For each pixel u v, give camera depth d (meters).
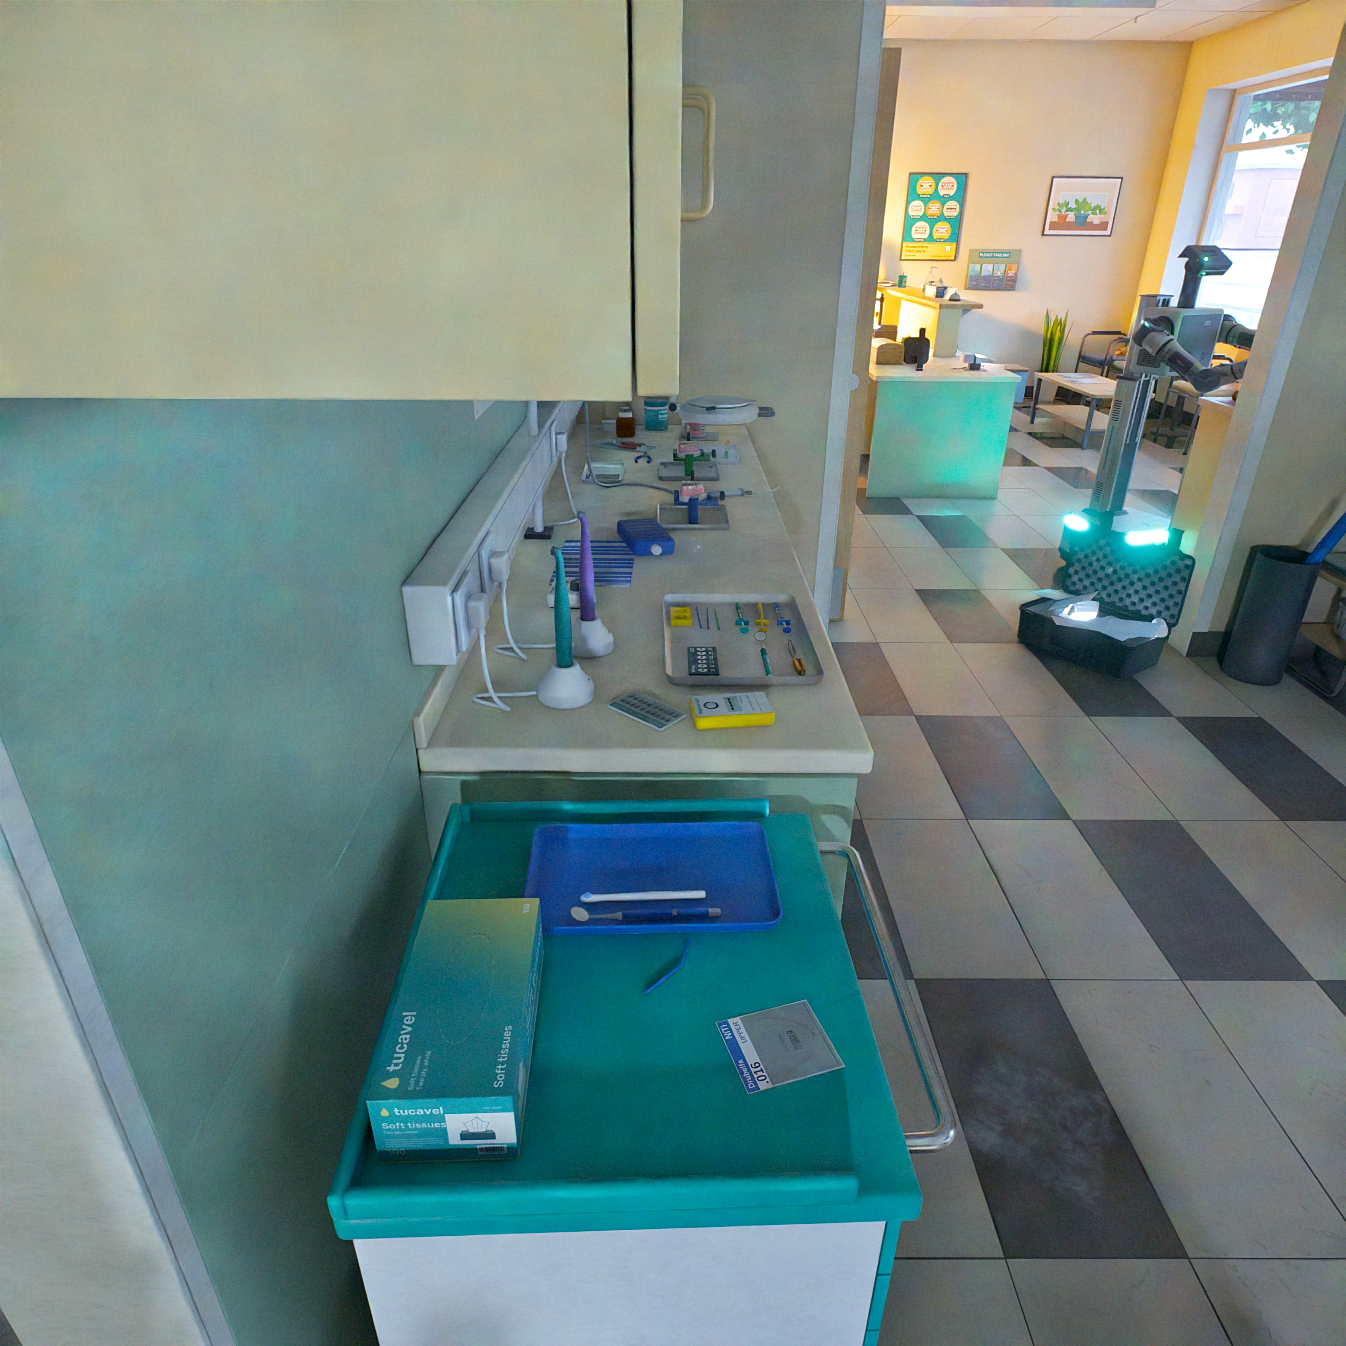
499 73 0.318
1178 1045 1.856
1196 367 3.686
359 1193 0.672
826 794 1.207
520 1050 0.739
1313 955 2.089
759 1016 0.854
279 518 0.755
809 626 1.556
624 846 1.083
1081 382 7.162
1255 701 3.215
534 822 1.131
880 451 5.499
